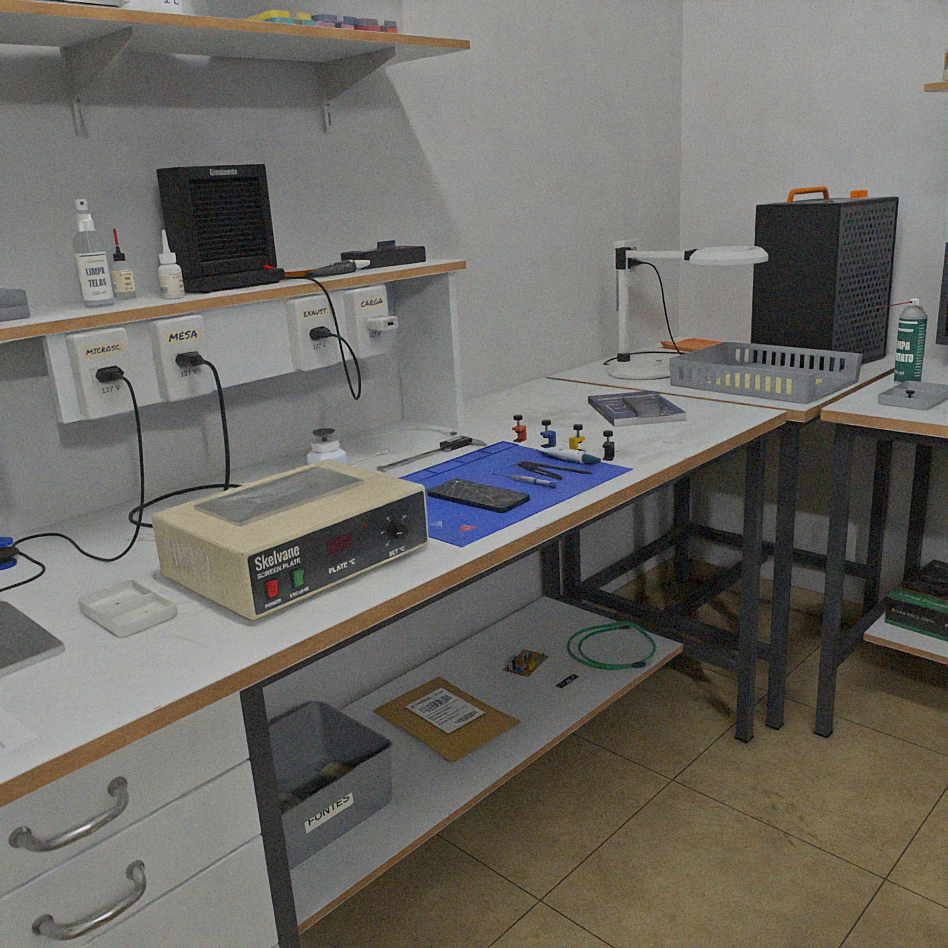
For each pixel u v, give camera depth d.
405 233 1.870
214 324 1.383
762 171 2.401
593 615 2.275
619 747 2.076
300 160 1.659
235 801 1.025
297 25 1.337
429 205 1.904
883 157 2.186
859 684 2.267
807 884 1.651
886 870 1.673
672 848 1.759
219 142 1.538
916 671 2.308
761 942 1.535
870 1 2.117
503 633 2.213
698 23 2.417
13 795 0.811
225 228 1.433
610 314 2.440
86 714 0.899
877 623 2.153
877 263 2.141
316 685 1.911
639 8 2.300
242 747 1.019
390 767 1.606
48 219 1.360
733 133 2.429
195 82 1.489
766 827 1.799
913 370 1.968
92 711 0.903
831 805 1.849
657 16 2.360
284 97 1.612
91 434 1.466
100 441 1.479
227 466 1.306
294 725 1.715
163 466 1.568
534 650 2.125
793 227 2.087
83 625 1.089
